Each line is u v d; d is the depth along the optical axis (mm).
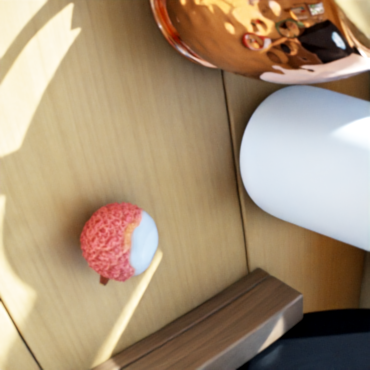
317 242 310
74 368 212
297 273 307
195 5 141
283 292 248
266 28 126
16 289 179
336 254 334
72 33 159
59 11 153
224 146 225
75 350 209
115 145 188
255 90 226
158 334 235
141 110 190
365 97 293
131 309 223
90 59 168
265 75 154
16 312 183
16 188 166
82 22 160
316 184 183
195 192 224
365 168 163
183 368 209
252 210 254
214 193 232
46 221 179
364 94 291
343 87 273
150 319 233
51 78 161
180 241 228
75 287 198
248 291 255
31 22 148
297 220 210
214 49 154
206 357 213
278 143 199
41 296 188
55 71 161
